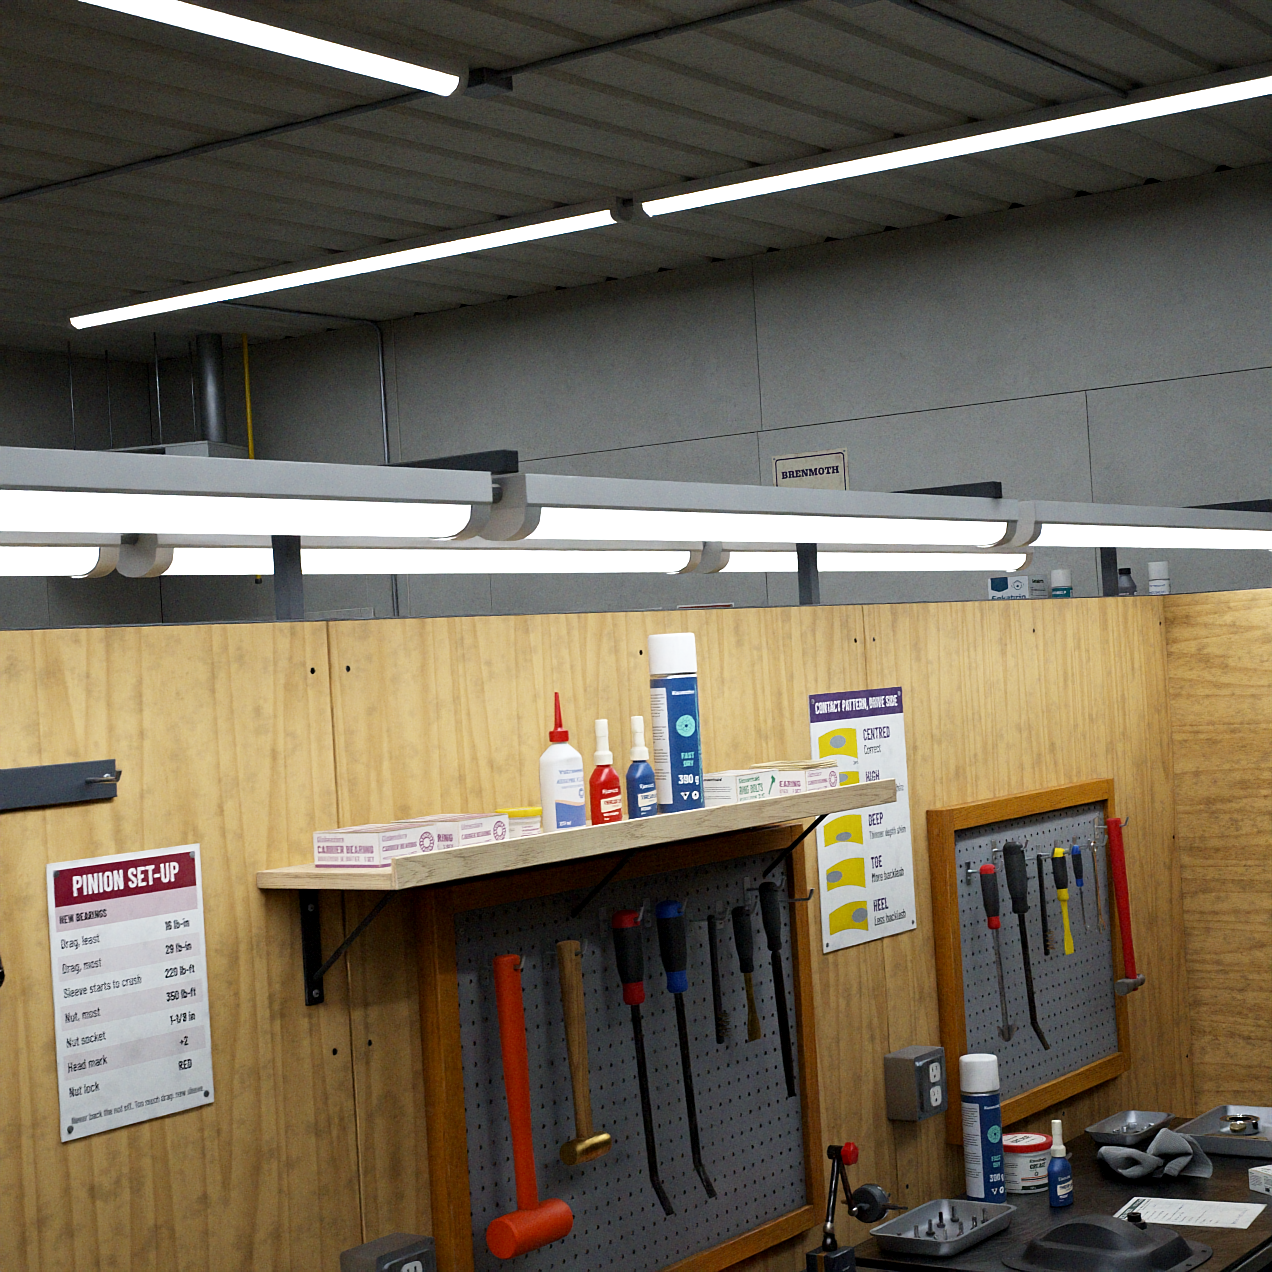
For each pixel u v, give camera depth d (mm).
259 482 2145
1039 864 4017
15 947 2260
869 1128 3606
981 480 7370
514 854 2580
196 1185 2438
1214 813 4658
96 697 2363
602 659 3092
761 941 3338
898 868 3725
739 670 3371
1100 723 4414
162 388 9554
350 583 8969
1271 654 4581
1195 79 5684
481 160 6187
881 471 7582
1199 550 6951
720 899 3255
